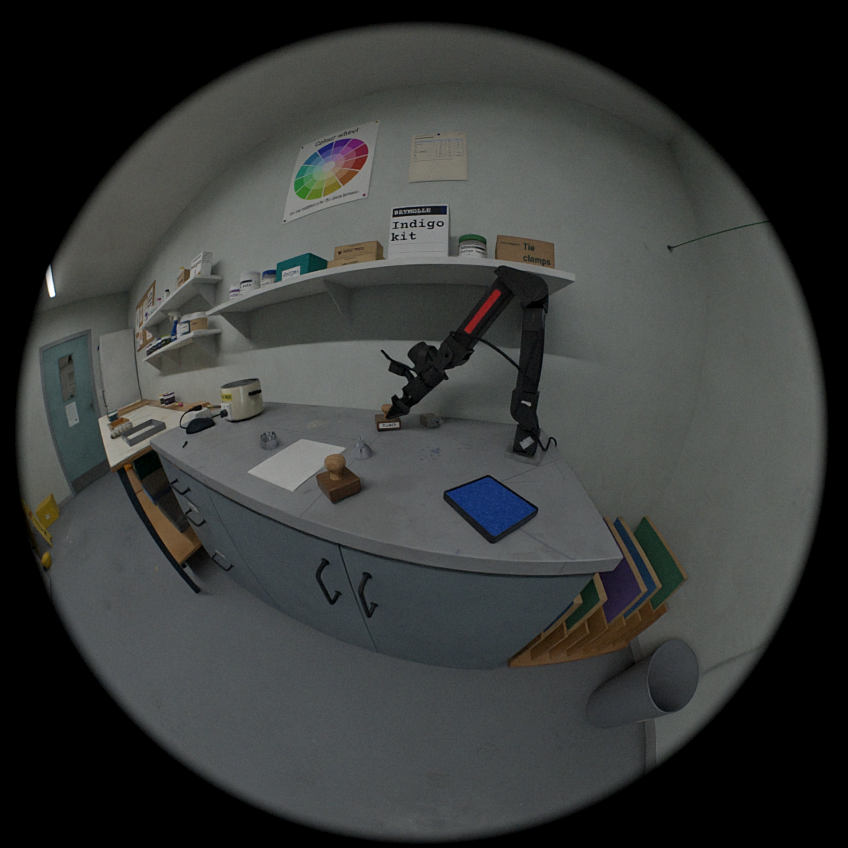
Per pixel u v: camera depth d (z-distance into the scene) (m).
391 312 0.697
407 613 0.402
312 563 0.399
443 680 0.578
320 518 0.315
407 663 0.653
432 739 0.320
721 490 0.328
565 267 0.520
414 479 0.432
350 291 0.685
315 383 0.850
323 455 0.494
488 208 0.496
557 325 0.601
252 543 0.455
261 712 0.276
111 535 0.545
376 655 0.677
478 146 0.376
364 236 0.604
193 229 0.622
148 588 0.482
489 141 0.354
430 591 0.347
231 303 0.580
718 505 0.329
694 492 0.481
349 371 0.803
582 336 0.591
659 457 0.644
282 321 0.778
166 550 0.549
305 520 0.311
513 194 0.452
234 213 0.584
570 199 0.402
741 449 0.247
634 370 0.574
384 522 0.321
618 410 0.640
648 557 0.585
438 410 0.790
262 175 0.483
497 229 0.523
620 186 0.291
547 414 0.712
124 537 0.635
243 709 0.247
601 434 0.687
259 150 0.389
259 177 0.488
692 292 0.358
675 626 0.302
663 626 0.368
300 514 0.317
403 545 0.283
